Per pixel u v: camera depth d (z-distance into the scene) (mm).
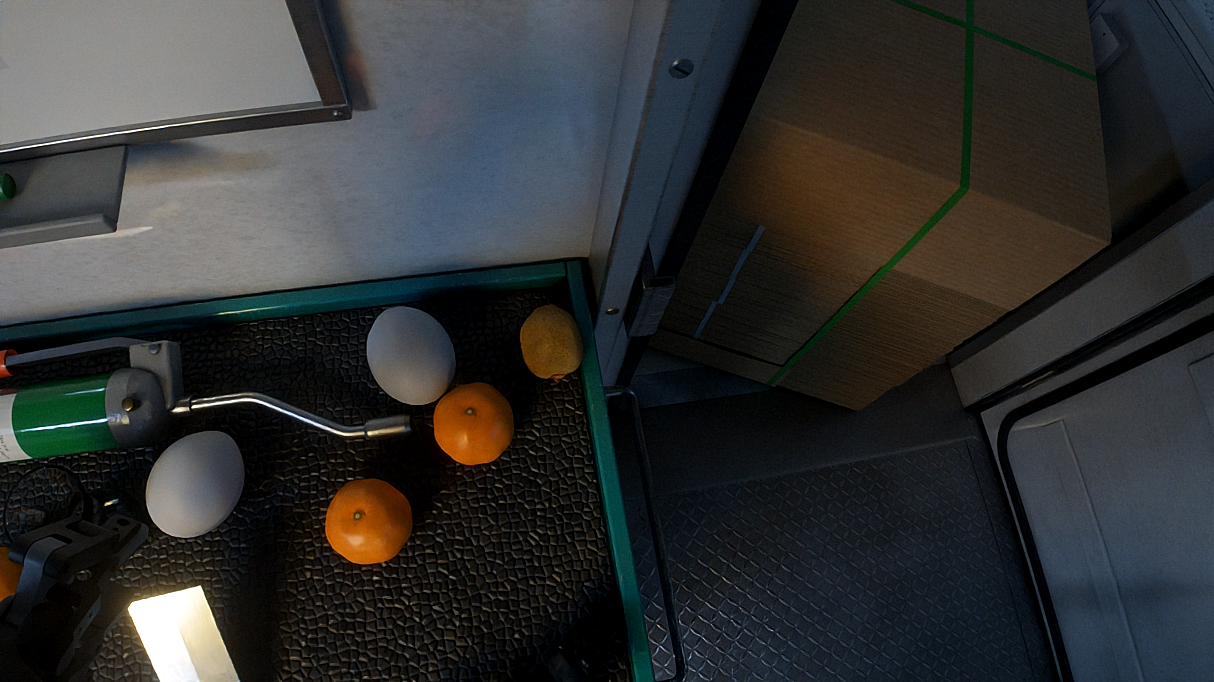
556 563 494
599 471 513
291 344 536
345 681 447
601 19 341
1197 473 1052
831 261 1106
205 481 434
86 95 305
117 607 346
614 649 475
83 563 275
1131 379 1184
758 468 1546
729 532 1487
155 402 458
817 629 1423
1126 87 1210
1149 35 1135
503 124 405
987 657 1429
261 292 538
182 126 335
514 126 408
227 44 299
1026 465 1493
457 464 514
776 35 354
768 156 925
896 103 901
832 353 1386
